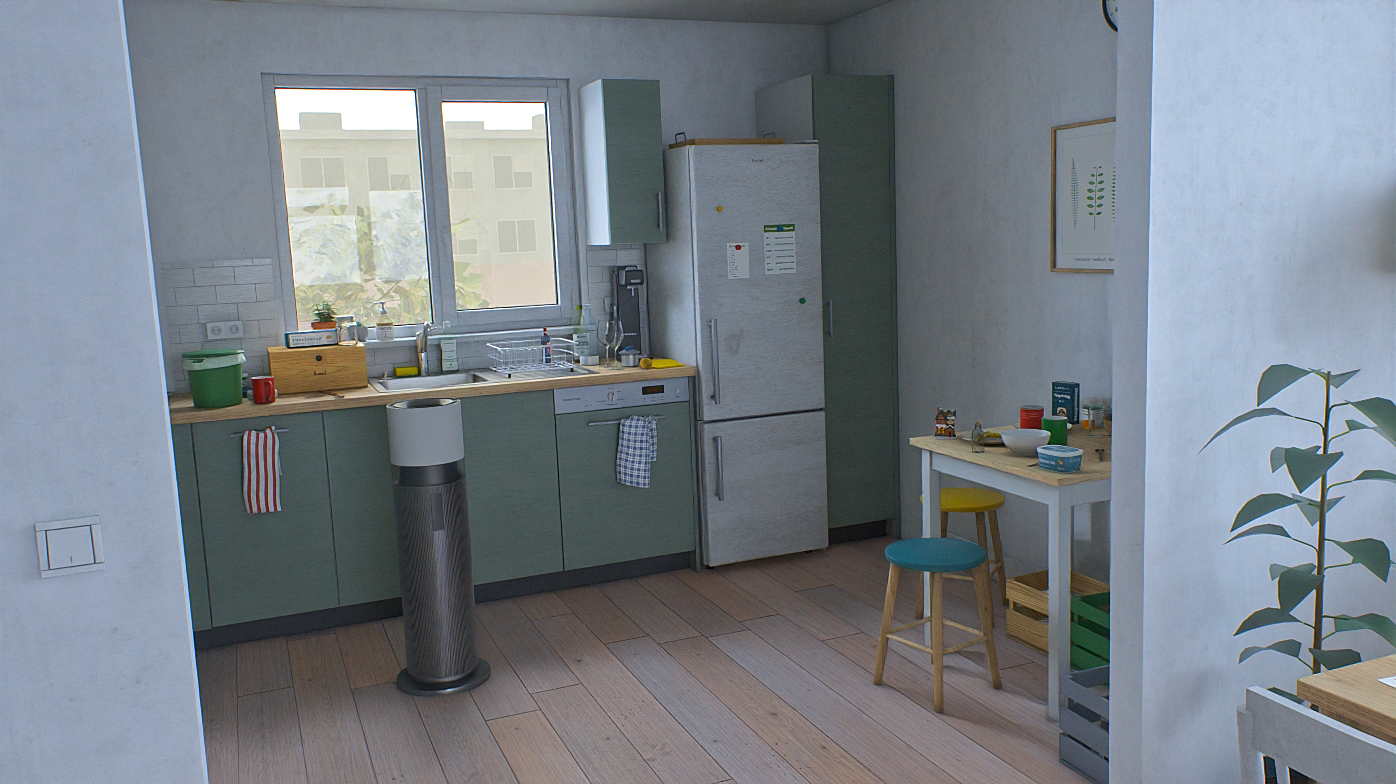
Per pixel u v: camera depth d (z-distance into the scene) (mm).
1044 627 3794
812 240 4834
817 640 4026
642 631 4191
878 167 5006
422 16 4727
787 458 4910
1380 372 2663
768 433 4859
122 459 1632
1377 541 2186
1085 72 3899
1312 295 2546
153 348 1631
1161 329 2383
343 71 4630
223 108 4472
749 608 4396
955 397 4780
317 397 4236
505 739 3334
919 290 4956
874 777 3014
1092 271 3926
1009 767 3040
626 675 3779
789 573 4822
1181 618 2503
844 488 5130
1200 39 2332
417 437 3586
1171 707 2522
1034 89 4146
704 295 4666
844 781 2998
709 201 4626
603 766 3139
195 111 4435
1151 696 2494
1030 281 4264
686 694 3603
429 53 4755
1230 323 2458
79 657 1641
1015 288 4349
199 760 1722
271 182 4613
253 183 4546
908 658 3826
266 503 4095
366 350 4783
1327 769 1322
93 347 1601
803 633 4101
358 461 4266
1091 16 3849
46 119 1548
